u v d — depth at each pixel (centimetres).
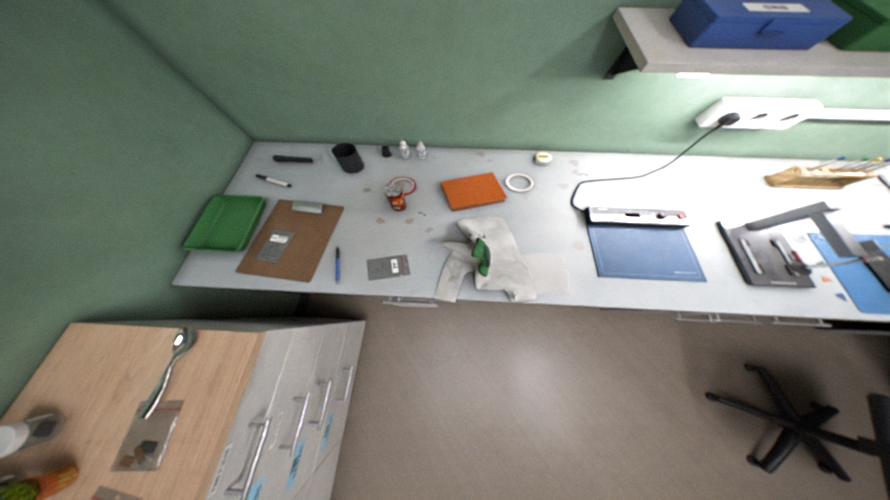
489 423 117.0
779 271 69.1
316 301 143.6
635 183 85.6
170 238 69.5
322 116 82.1
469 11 51.5
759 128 73.1
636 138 84.5
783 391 122.2
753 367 124.6
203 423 43.7
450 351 131.2
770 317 138.2
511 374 126.2
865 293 67.6
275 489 63.3
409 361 129.1
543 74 64.0
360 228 78.0
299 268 71.7
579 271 71.2
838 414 117.9
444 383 124.5
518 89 68.6
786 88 64.4
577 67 61.8
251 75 68.6
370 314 140.1
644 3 48.8
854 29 40.3
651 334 134.5
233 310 92.4
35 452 42.0
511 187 83.9
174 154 69.0
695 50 42.0
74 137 50.5
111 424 43.7
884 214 79.4
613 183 85.7
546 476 108.3
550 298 67.7
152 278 65.8
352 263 72.6
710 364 127.8
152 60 62.5
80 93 50.9
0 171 42.5
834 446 112.5
